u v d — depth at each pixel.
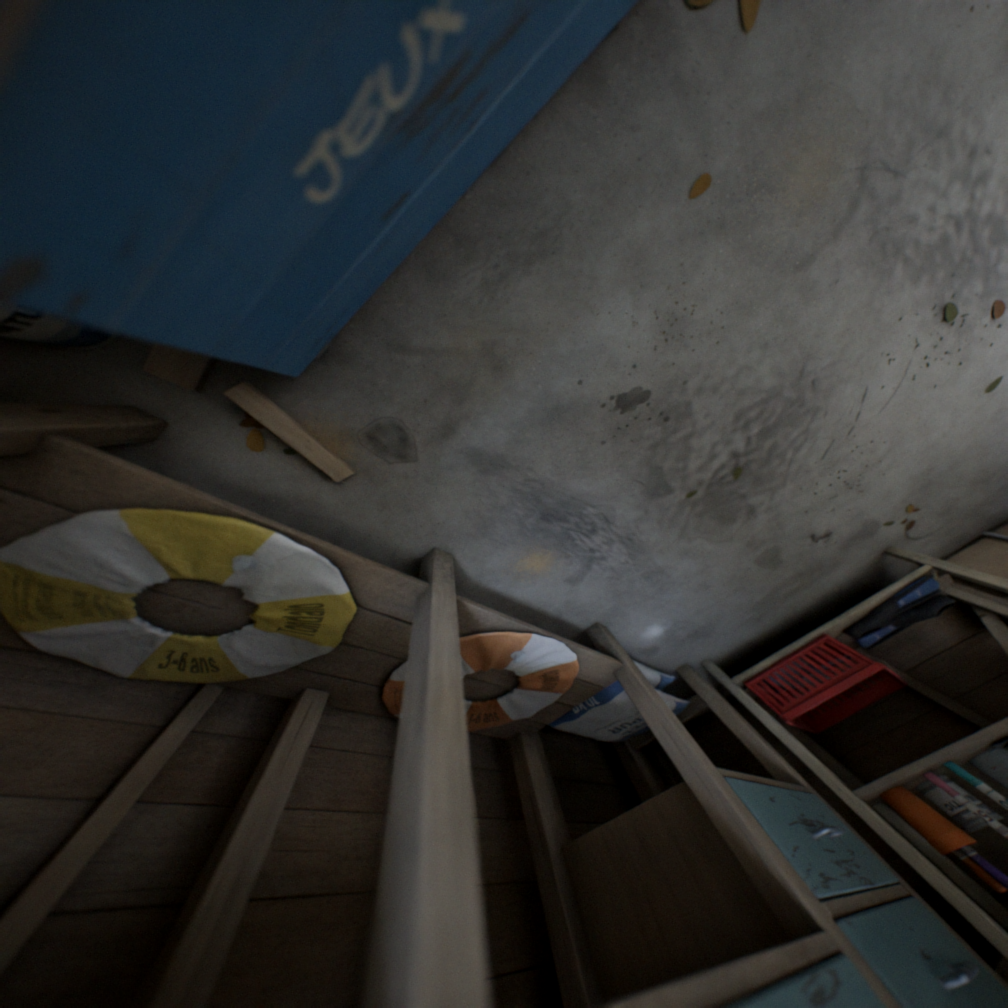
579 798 1.004
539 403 0.658
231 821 0.475
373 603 0.604
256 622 0.556
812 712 1.184
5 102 0.123
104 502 0.432
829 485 0.939
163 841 0.473
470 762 0.887
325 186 0.265
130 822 0.471
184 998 0.328
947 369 0.815
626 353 0.643
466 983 0.194
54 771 0.470
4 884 0.380
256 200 0.230
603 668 0.863
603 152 0.489
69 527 0.422
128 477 0.423
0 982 0.336
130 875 0.434
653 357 0.657
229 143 0.189
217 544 0.469
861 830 0.982
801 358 0.722
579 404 0.676
